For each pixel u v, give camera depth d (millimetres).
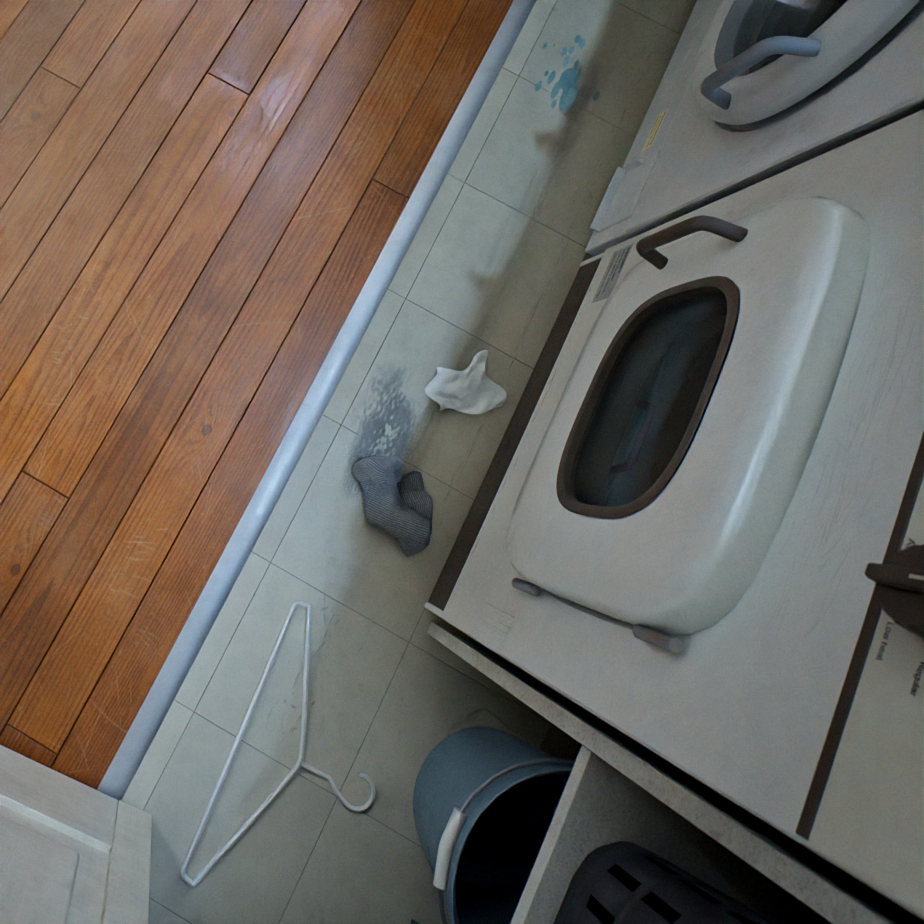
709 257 822
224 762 1090
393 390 1228
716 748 542
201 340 1234
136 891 863
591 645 730
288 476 1187
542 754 979
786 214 735
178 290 1251
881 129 730
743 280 742
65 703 1100
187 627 1131
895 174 680
